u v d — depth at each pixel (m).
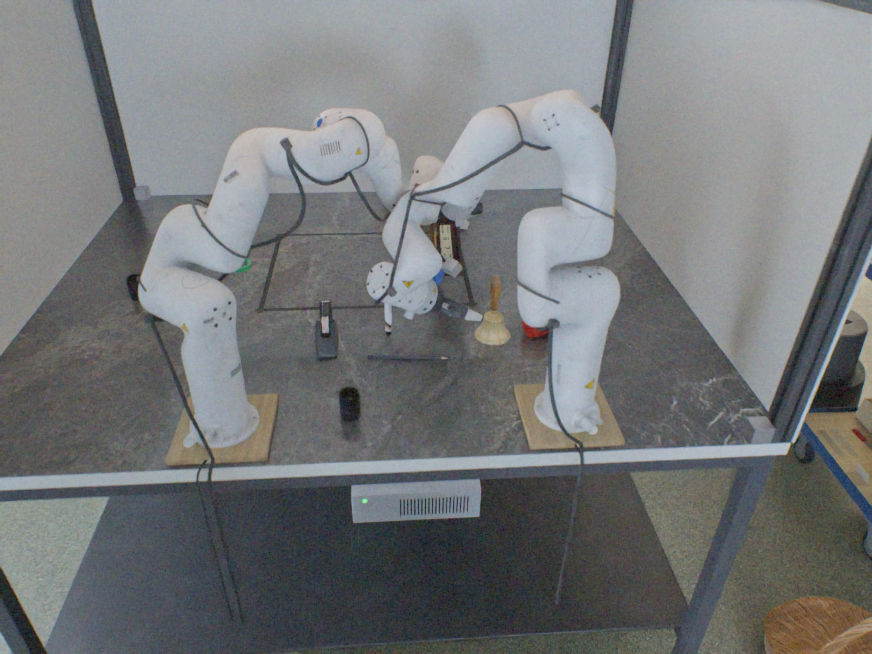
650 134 1.873
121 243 1.923
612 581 1.756
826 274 1.087
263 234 1.983
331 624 1.645
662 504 2.279
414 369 1.438
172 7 1.921
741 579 2.034
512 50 2.053
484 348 1.506
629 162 2.038
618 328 1.581
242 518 1.917
